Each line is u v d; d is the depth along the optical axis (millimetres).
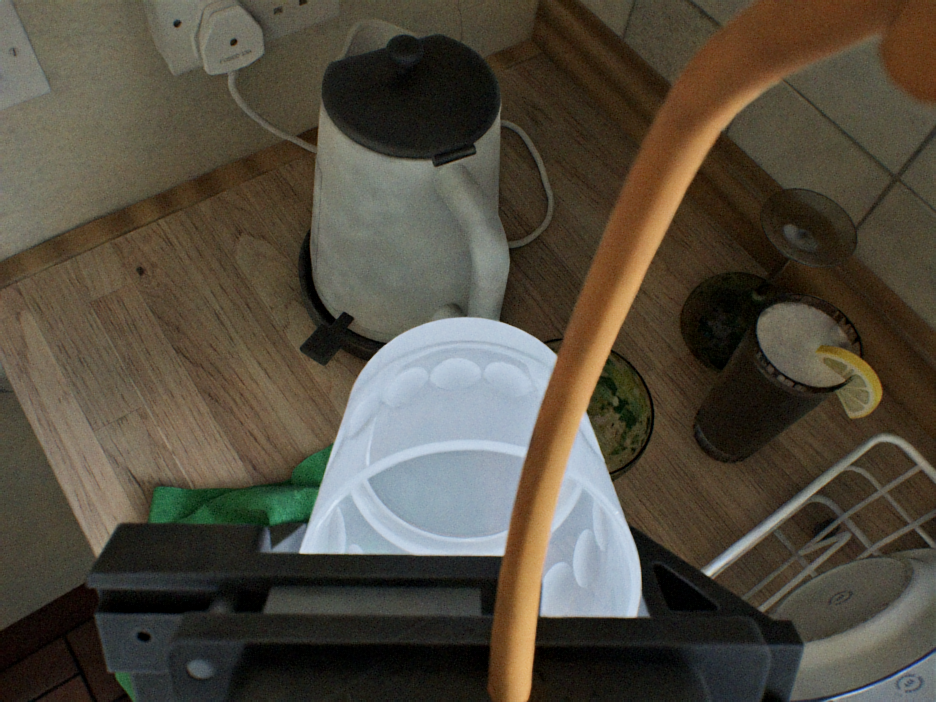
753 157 741
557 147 807
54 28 561
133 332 664
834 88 635
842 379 527
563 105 837
